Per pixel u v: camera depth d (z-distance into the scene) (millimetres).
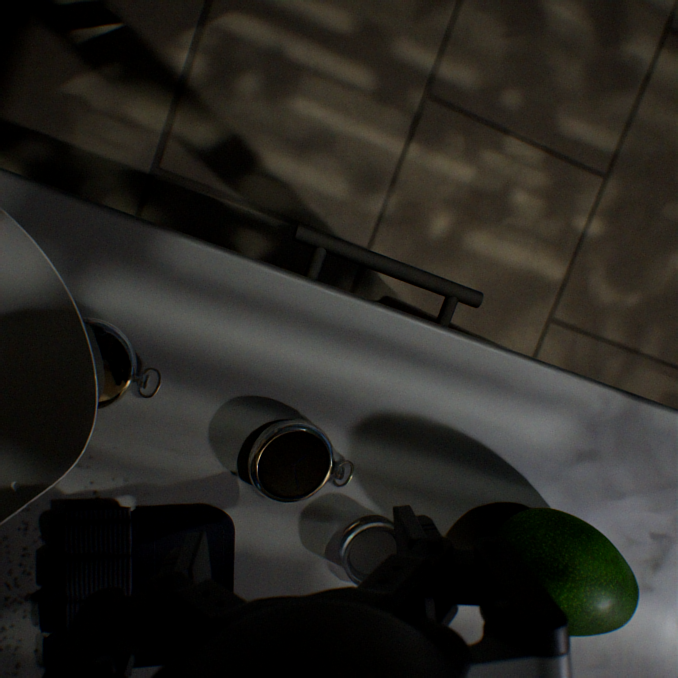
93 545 361
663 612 461
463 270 1301
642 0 1277
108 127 1122
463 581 220
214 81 1144
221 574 384
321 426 384
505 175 1284
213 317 360
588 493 430
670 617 463
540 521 379
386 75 1203
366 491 397
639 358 1420
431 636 173
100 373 340
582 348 1388
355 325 377
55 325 328
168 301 353
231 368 367
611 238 1354
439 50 1216
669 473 440
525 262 1325
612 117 1308
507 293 1329
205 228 1185
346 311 374
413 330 385
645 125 1325
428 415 397
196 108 1146
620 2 1269
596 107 1297
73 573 362
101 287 345
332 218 1229
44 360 329
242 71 1151
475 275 1308
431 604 207
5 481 326
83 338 325
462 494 411
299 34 1159
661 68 1310
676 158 1352
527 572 200
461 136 1252
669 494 443
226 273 357
